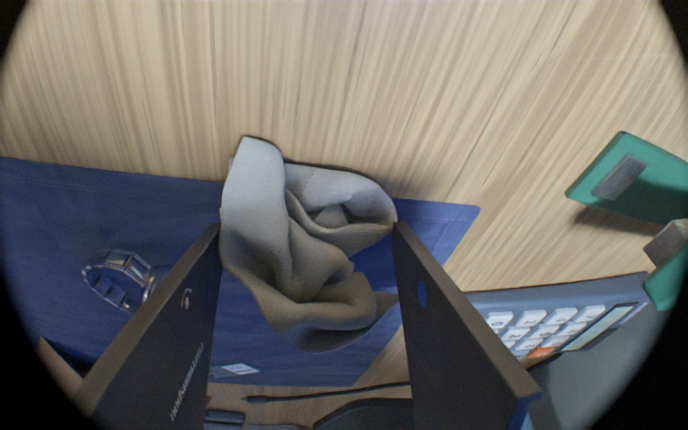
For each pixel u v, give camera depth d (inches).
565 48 3.35
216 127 3.82
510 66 3.49
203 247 3.35
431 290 2.91
